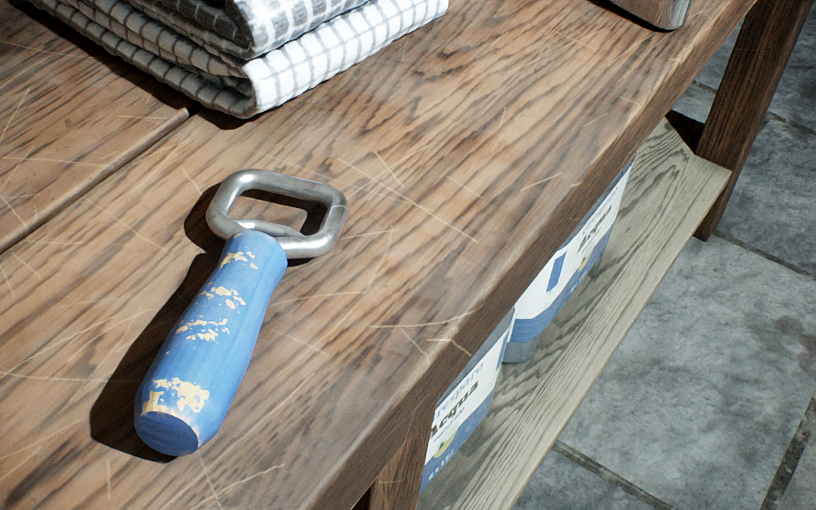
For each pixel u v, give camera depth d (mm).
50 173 450
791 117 1989
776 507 1378
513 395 1274
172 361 346
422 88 517
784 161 1893
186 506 345
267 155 471
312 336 400
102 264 416
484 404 1155
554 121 508
